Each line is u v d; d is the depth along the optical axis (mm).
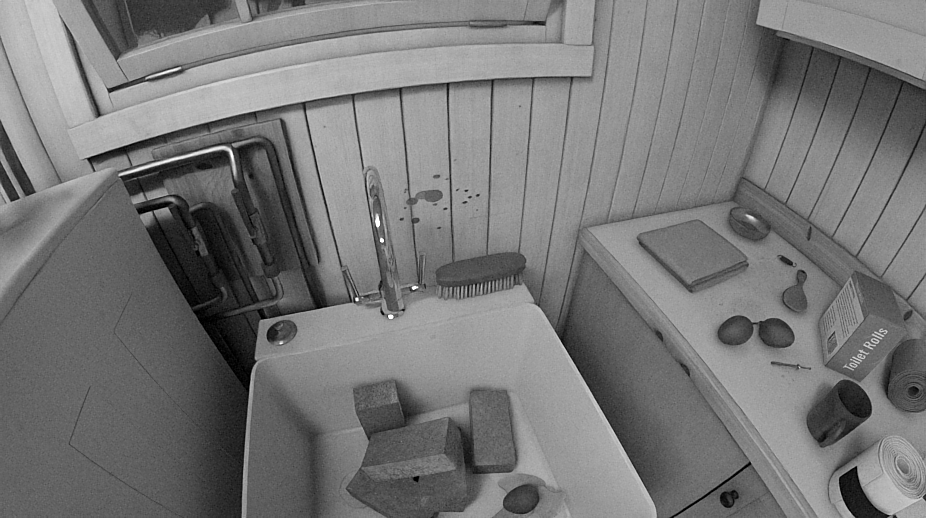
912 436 385
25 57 382
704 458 622
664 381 741
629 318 847
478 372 873
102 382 355
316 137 652
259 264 759
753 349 614
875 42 360
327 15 516
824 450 427
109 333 390
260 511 497
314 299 840
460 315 765
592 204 922
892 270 577
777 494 417
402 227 821
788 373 558
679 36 683
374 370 779
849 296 538
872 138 576
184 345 587
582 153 819
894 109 500
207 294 787
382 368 781
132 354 431
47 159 496
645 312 745
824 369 547
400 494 707
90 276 371
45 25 362
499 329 803
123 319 426
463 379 874
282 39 529
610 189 906
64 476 249
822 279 749
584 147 811
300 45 546
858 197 647
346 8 514
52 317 293
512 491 703
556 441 742
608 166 860
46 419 251
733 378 571
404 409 887
